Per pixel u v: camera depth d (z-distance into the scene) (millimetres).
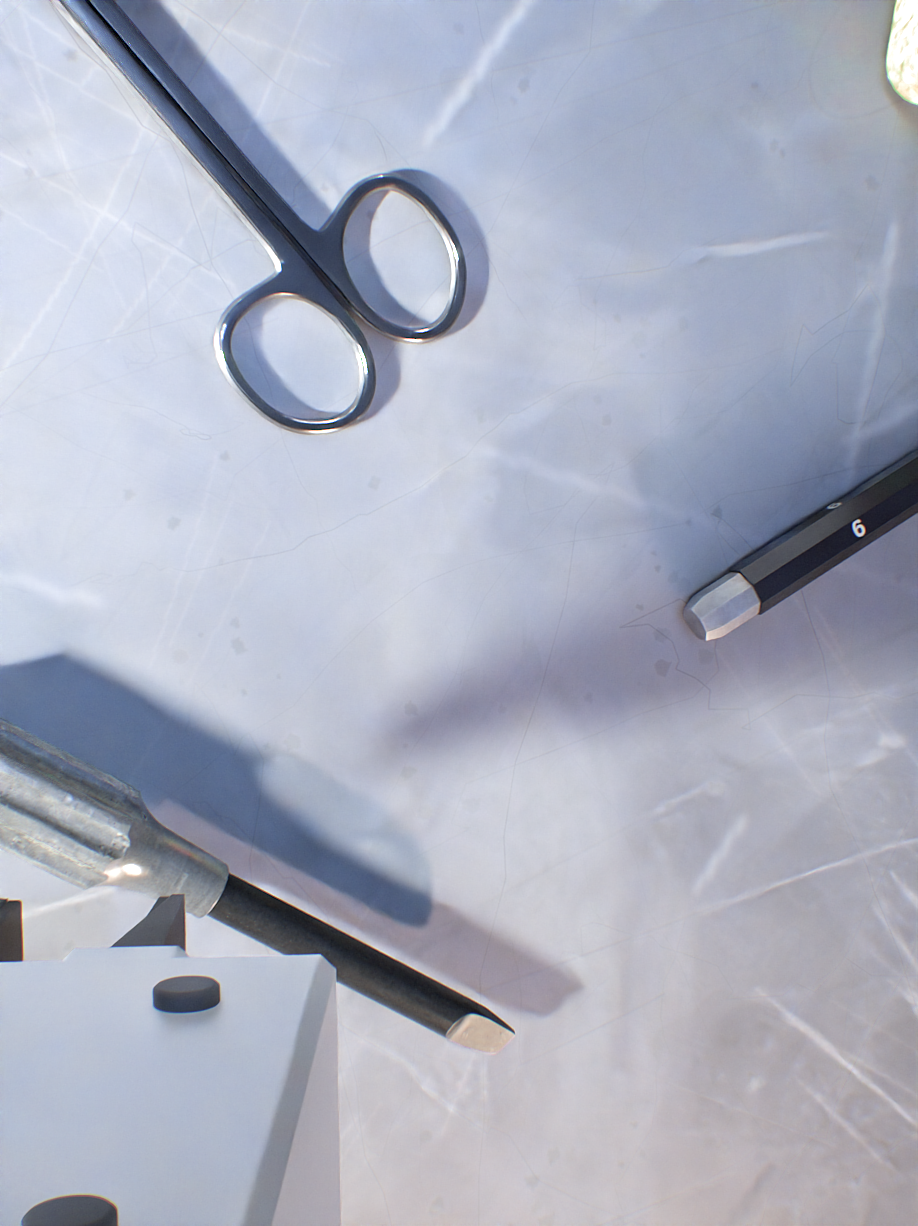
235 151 329
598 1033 371
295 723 345
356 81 342
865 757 389
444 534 353
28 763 312
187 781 338
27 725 328
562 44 355
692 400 370
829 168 377
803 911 386
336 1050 193
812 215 377
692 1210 381
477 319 353
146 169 329
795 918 386
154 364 332
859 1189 395
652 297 365
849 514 373
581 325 360
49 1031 172
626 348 364
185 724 338
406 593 351
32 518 326
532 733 362
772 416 376
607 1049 372
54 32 322
